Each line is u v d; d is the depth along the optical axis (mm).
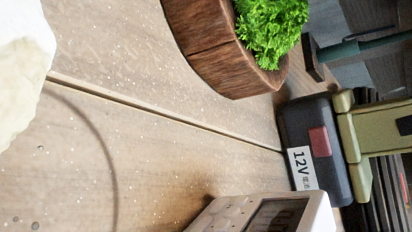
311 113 293
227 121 228
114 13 152
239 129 242
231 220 158
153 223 147
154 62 170
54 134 114
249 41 181
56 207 109
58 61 121
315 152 295
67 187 114
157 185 154
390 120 281
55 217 108
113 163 134
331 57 475
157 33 178
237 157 231
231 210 165
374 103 304
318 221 137
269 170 277
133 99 152
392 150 283
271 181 276
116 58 147
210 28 178
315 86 504
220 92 221
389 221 437
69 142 119
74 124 122
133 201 139
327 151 289
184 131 181
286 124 305
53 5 124
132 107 151
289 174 318
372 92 557
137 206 140
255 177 250
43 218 105
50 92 115
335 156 290
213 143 206
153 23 176
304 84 445
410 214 671
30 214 102
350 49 461
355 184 287
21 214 99
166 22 187
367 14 472
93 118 130
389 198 438
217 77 203
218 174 204
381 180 447
